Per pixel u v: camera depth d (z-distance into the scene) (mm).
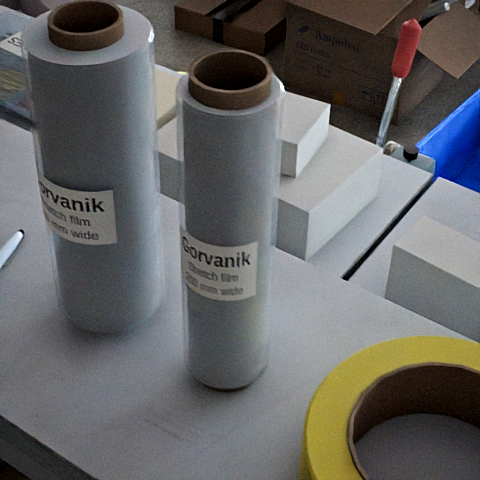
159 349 775
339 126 3312
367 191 1093
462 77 3584
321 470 623
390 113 1442
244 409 730
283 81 3502
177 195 1086
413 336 716
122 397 736
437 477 684
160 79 1177
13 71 1286
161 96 1148
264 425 719
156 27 3820
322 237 1043
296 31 3336
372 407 696
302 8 3158
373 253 1048
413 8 3158
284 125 1027
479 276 898
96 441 703
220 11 3921
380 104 3305
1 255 839
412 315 809
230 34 3674
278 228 1031
